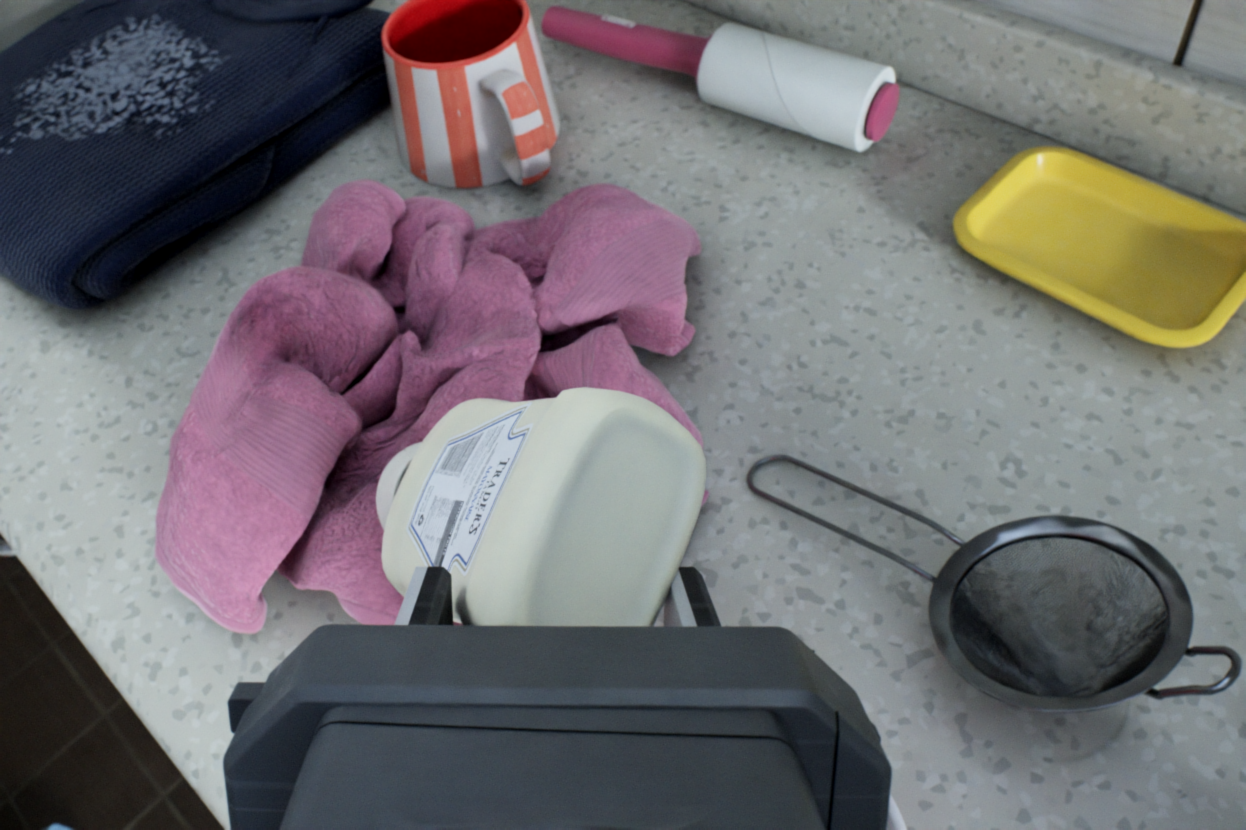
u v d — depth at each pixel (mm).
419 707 188
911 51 621
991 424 479
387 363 506
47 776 1390
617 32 674
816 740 184
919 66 623
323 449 464
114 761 1388
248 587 448
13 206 633
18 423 586
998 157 587
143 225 616
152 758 1382
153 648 480
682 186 616
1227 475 442
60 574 516
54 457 565
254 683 215
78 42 752
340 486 500
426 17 657
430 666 196
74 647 1511
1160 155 544
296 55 693
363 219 545
